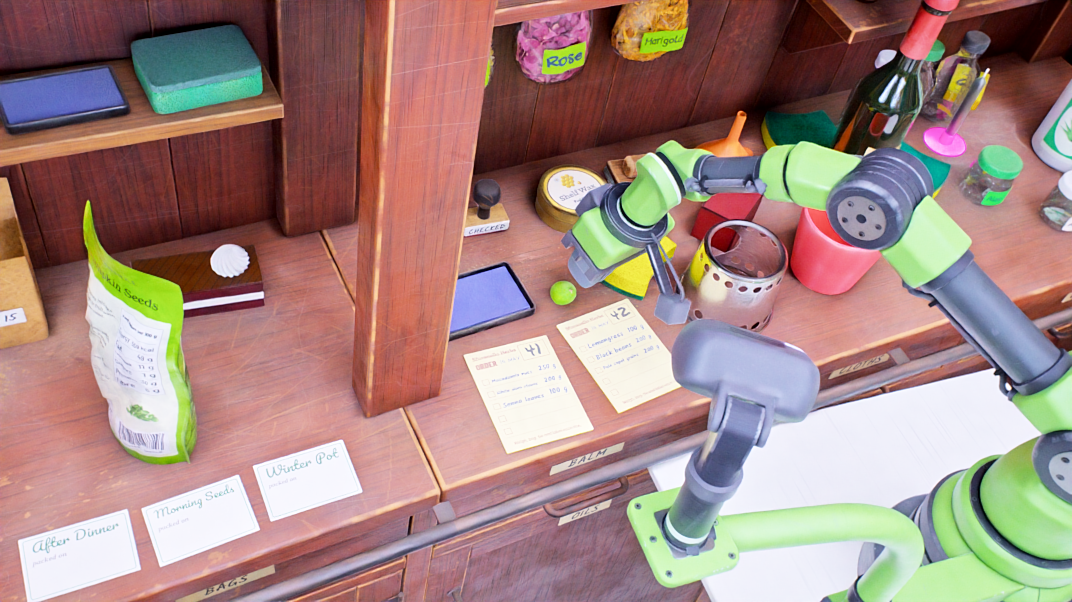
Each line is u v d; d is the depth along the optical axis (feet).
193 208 3.855
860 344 4.095
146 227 3.825
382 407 3.554
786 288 4.223
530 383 3.748
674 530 2.352
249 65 3.192
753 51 4.564
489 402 3.673
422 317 3.275
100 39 3.215
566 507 3.967
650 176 3.295
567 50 3.703
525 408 3.679
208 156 3.709
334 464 3.444
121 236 3.807
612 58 4.217
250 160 3.802
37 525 3.195
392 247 2.968
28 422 3.397
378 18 2.443
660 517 2.421
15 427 3.381
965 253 2.869
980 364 5.364
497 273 4.008
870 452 3.949
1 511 3.207
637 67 4.319
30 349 3.562
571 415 3.688
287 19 3.303
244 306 3.768
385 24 2.411
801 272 4.204
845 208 2.887
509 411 3.661
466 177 2.886
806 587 3.568
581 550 4.699
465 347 3.815
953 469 3.956
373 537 3.657
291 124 3.613
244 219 4.001
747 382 2.137
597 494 4.229
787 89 4.871
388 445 3.520
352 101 3.653
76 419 3.425
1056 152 4.861
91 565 3.137
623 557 4.997
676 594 5.778
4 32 3.080
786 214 4.490
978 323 2.879
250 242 3.978
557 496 3.537
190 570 3.169
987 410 4.154
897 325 4.184
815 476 3.847
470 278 3.974
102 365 3.101
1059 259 4.547
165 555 3.183
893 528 2.552
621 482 4.076
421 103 2.614
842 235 2.946
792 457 3.884
